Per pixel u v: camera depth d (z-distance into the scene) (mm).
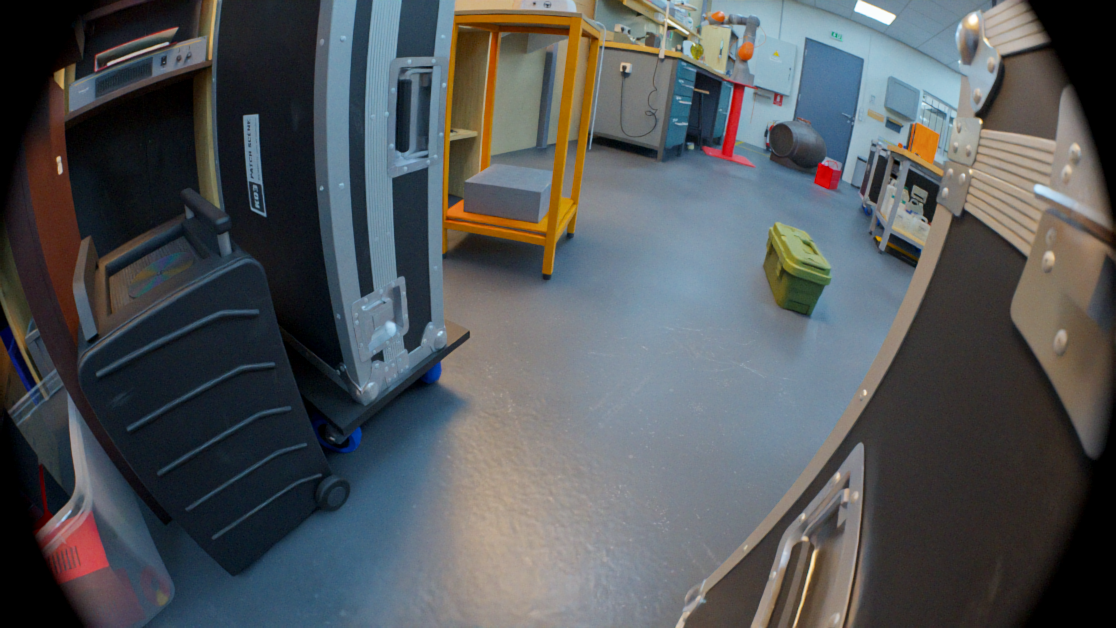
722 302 1310
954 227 134
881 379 195
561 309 1171
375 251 531
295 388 473
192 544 418
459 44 1505
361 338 558
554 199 1159
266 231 563
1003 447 59
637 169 2723
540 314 1139
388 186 507
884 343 209
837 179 3987
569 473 726
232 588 390
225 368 363
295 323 633
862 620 88
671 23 3538
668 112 2830
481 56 1483
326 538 532
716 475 739
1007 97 68
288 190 476
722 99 4144
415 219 581
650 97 2850
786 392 961
